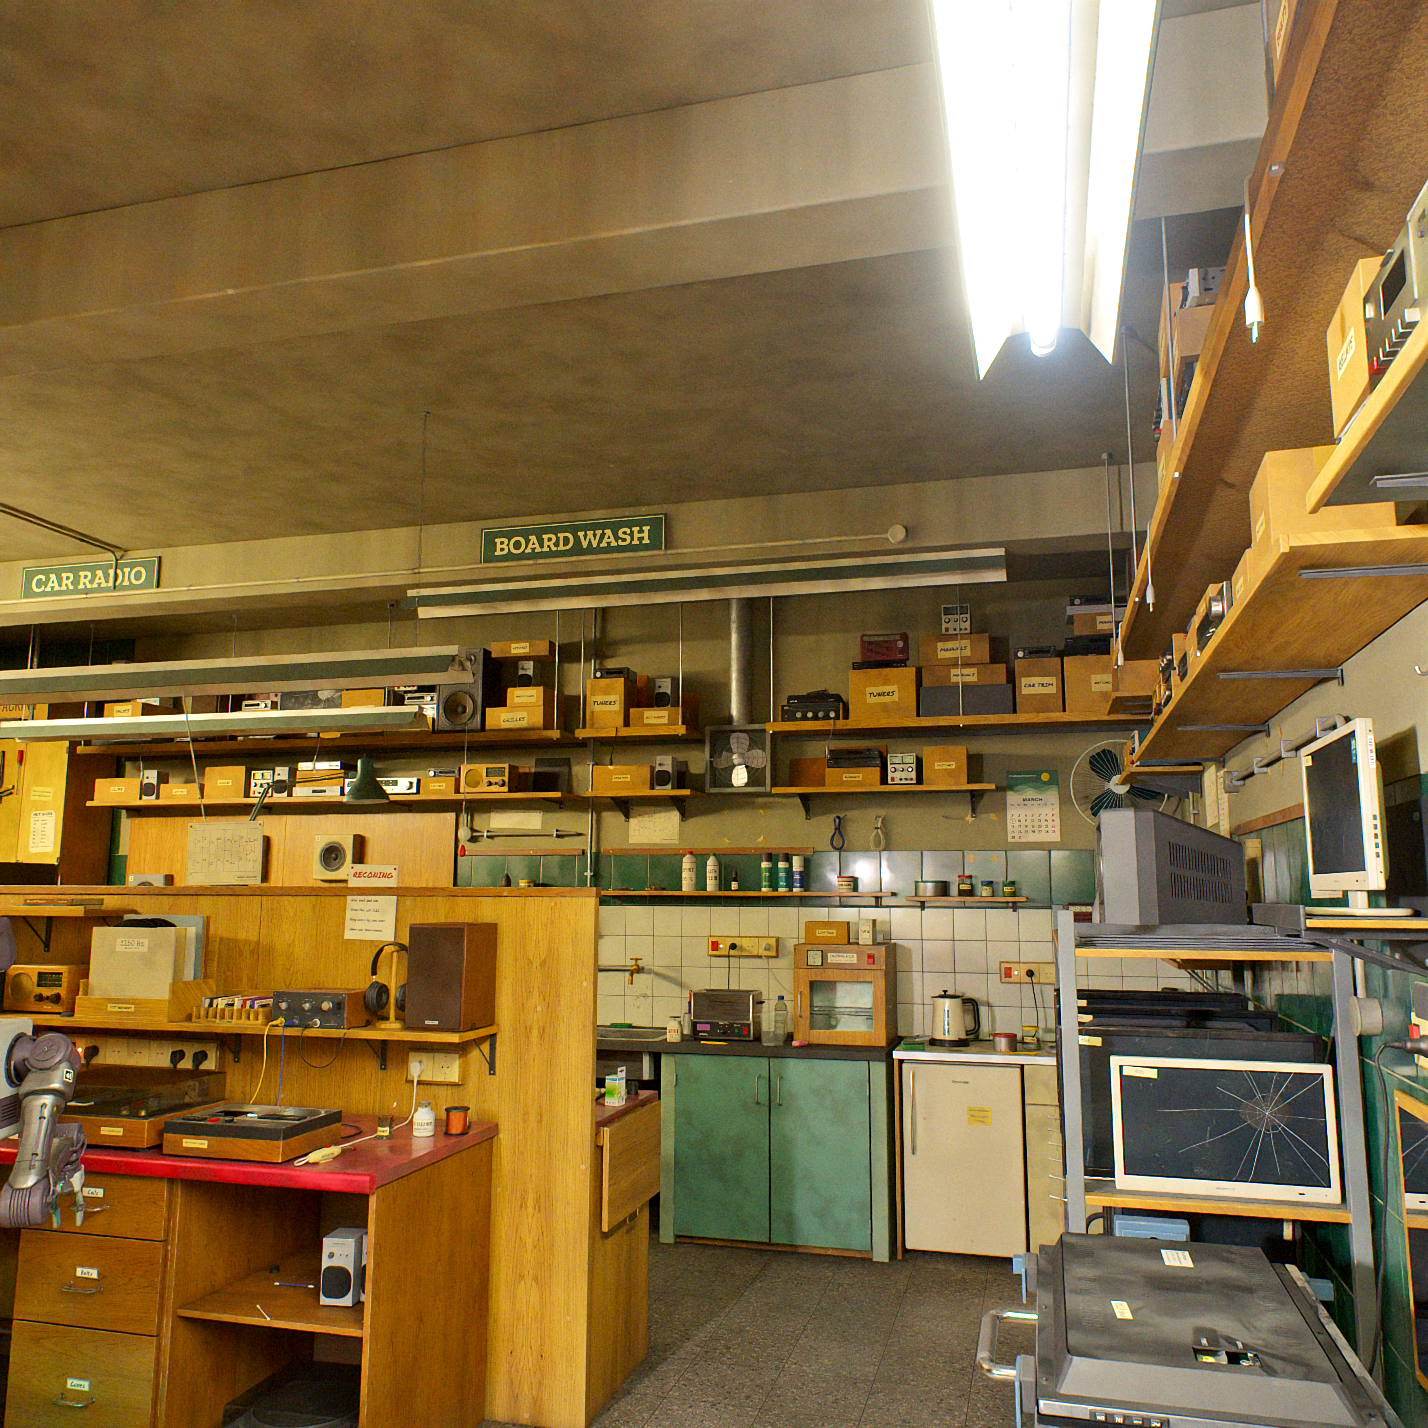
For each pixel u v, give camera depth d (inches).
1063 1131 105.15
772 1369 150.38
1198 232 106.80
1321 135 48.22
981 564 168.90
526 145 92.96
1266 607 78.13
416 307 101.12
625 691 232.73
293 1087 148.56
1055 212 54.03
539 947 142.45
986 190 51.11
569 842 243.96
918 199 85.06
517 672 252.72
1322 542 63.89
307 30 82.17
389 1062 145.54
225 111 90.76
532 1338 135.83
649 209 89.18
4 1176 158.14
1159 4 38.01
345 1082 146.74
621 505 183.01
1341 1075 95.08
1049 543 168.57
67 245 104.35
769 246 91.33
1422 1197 79.83
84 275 103.32
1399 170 50.53
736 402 144.32
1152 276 114.45
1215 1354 66.22
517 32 82.28
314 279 96.74
